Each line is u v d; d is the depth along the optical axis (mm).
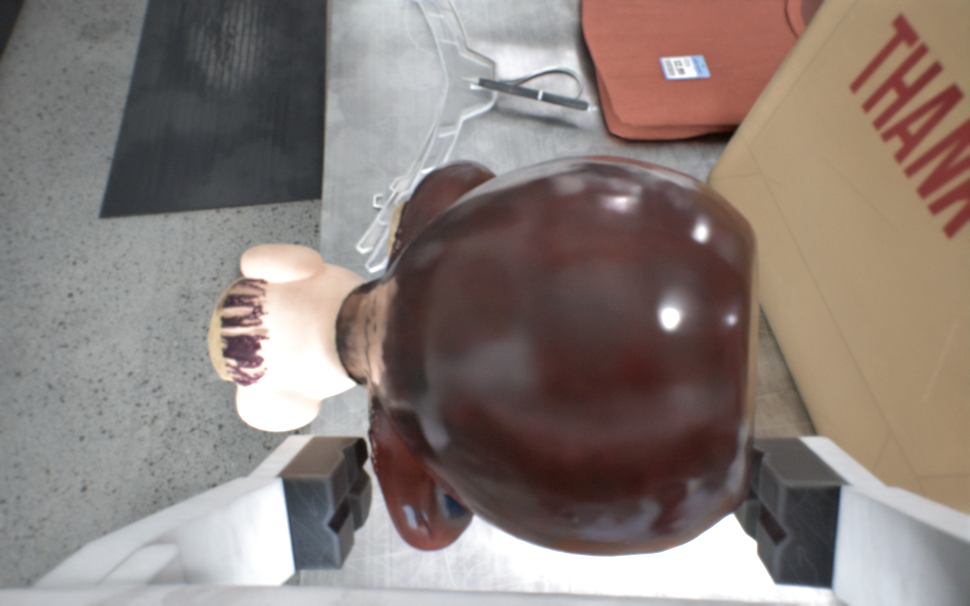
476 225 67
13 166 1377
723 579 330
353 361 99
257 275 111
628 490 57
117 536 66
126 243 1287
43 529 1012
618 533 61
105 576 59
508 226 63
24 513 1024
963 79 241
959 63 242
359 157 470
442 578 326
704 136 491
